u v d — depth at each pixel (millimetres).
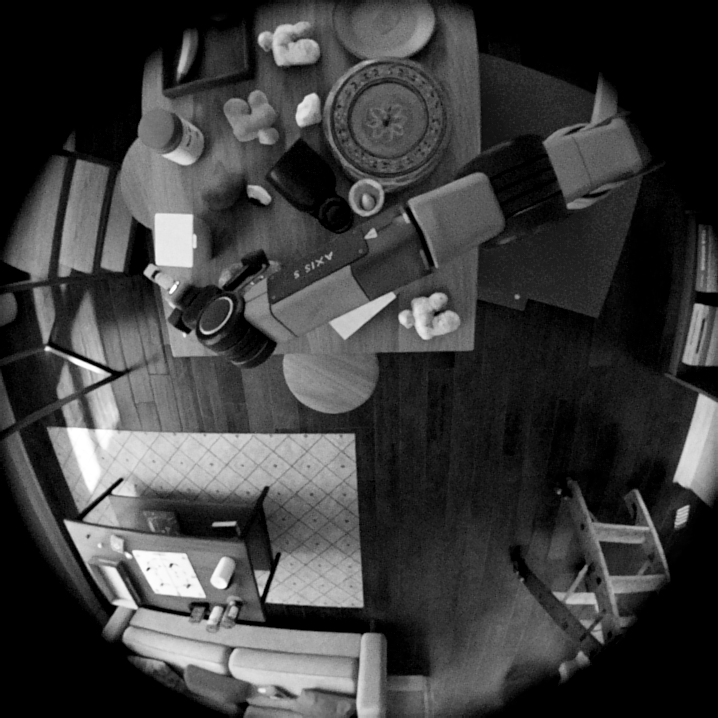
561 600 1562
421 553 1859
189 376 1607
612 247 780
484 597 1953
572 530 1766
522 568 1811
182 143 552
